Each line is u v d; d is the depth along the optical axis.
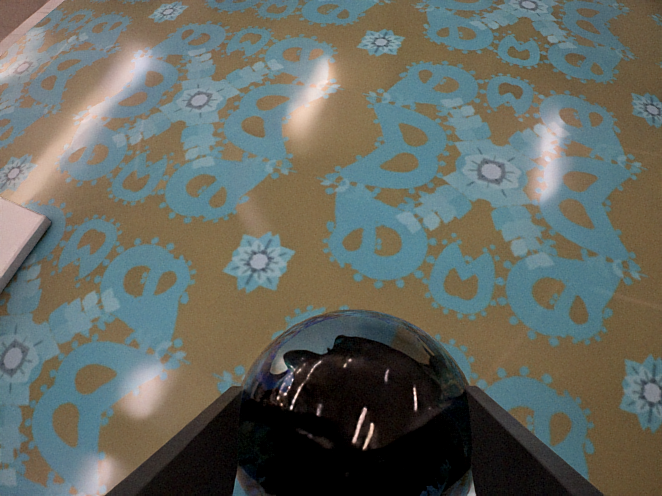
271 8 0.340
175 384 0.189
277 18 0.331
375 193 0.234
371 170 0.243
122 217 0.240
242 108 0.278
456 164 0.241
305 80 0.287
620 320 0.187
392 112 0.265
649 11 0.316
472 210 0.224
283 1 0.345
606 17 0.311
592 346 0.182
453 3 0.327
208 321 0.203
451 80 0.278
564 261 0.205
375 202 0.231
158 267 0.221
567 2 0.324
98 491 0.166
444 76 0.280
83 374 0.194
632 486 0.150
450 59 0.289
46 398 0.188
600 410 0.168
